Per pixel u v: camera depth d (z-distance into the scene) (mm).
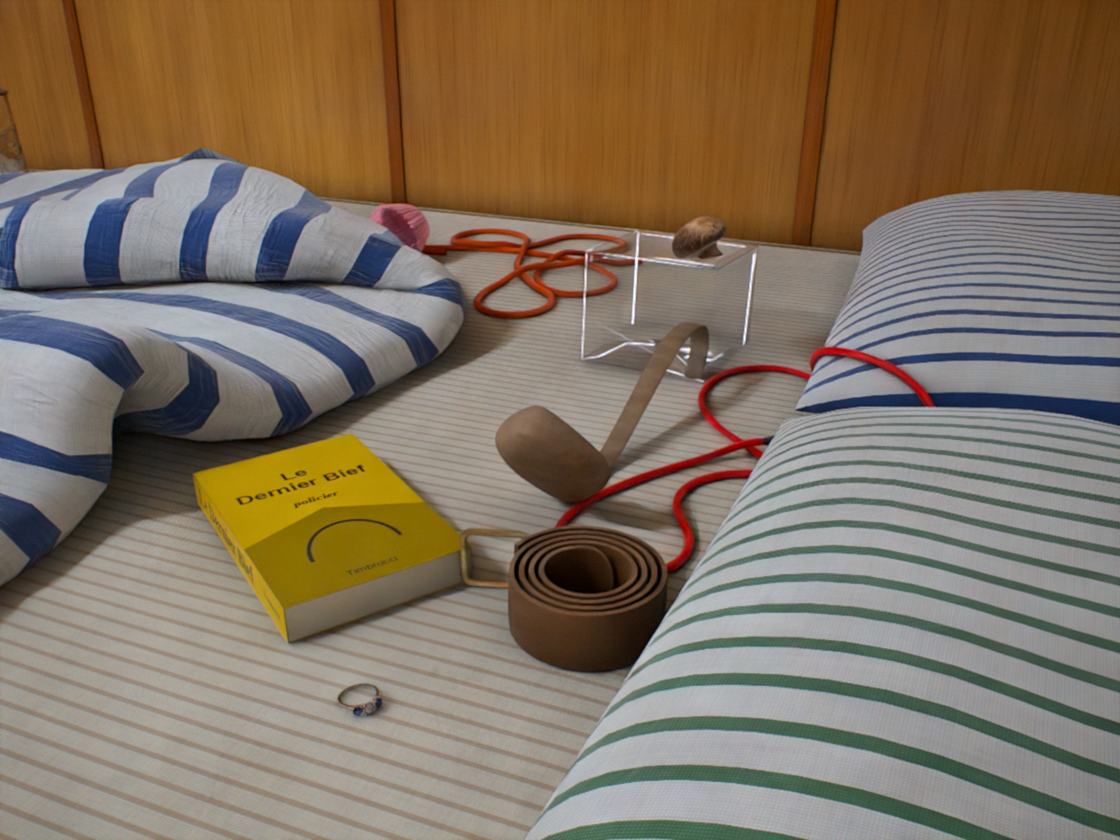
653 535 629
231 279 930
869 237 1035
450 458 725
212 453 737
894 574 366
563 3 1334
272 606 536
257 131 1594
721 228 827
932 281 769
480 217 1454
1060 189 1198
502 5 1366
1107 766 288
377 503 615
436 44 1423
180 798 429
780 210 1332
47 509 599
